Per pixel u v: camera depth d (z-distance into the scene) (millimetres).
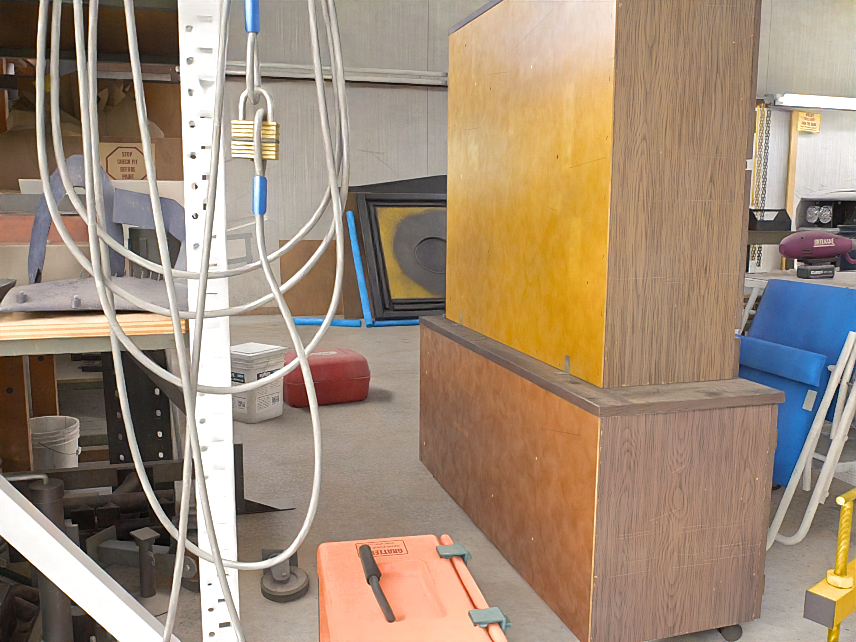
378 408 3945
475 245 2504
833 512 2620
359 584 1488
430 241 7164
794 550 2328
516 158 2162
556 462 1805
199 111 953
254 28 867
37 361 2980
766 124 8535
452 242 2726
